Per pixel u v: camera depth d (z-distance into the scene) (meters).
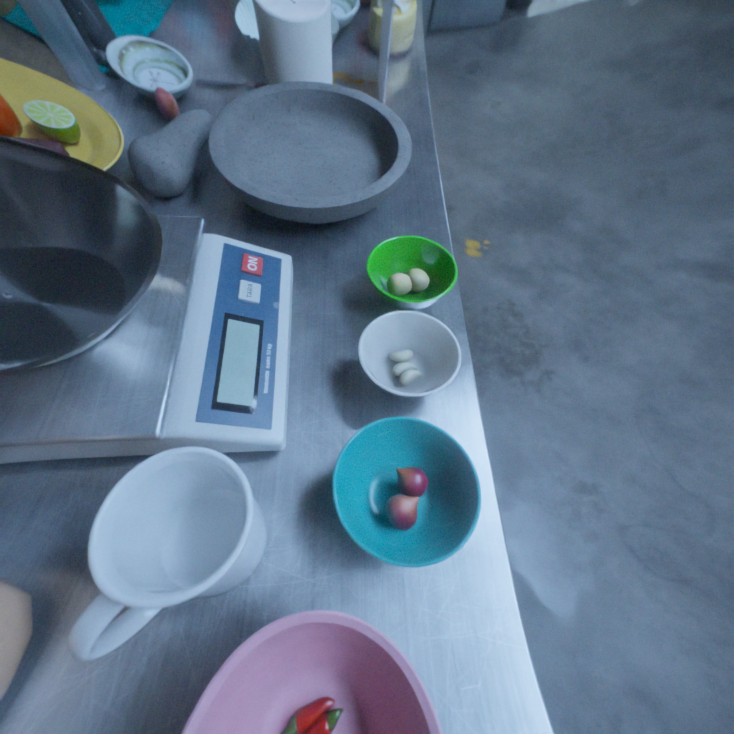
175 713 0.275
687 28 2.297
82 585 0.305
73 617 0.297
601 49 2.308
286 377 0.363
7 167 0.344
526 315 1.481
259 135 0.531
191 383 0.324
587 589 1.049
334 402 0.384
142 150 0.469
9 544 0.319
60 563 0.312
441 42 2.395
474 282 1.552
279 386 0.354
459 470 0.317
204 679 0.281
